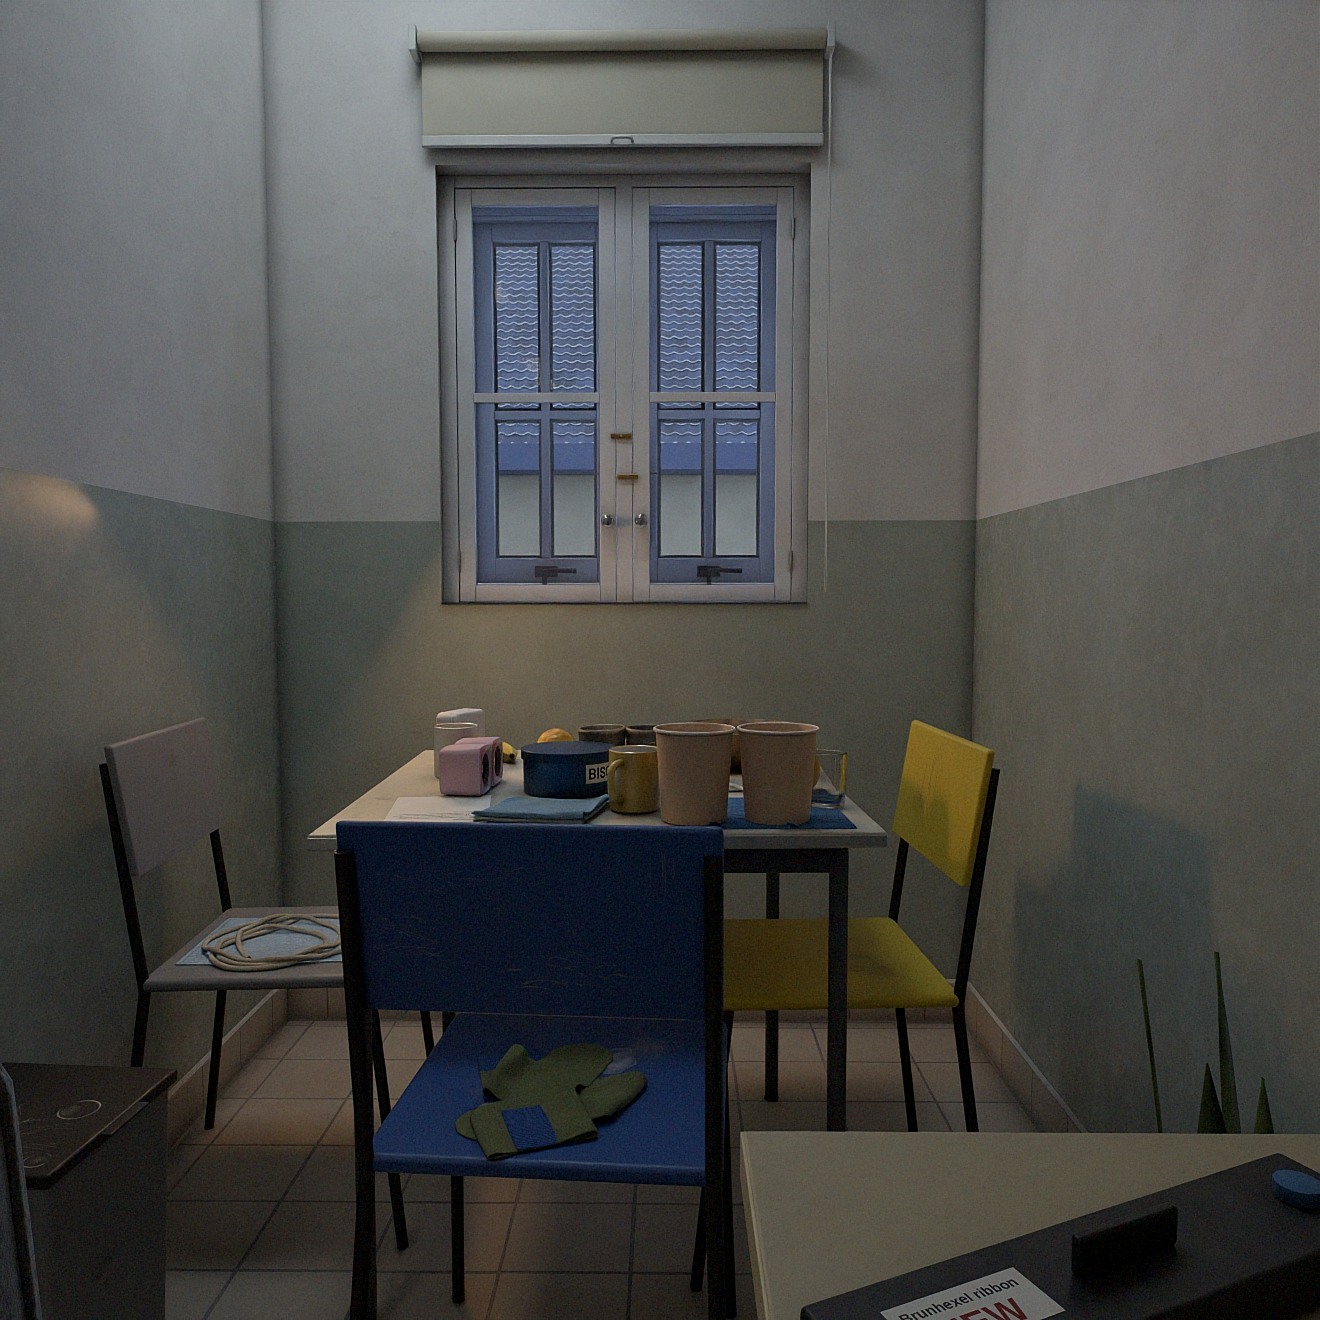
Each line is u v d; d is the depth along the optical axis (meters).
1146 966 1.619
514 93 2.441
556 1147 1.143
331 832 1.412
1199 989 1.458
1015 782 2.229
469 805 1.589
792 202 2.534
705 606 2.536
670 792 1.451
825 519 2.481
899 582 2.527
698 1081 1.300
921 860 2.569
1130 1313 0.421
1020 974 2.197
